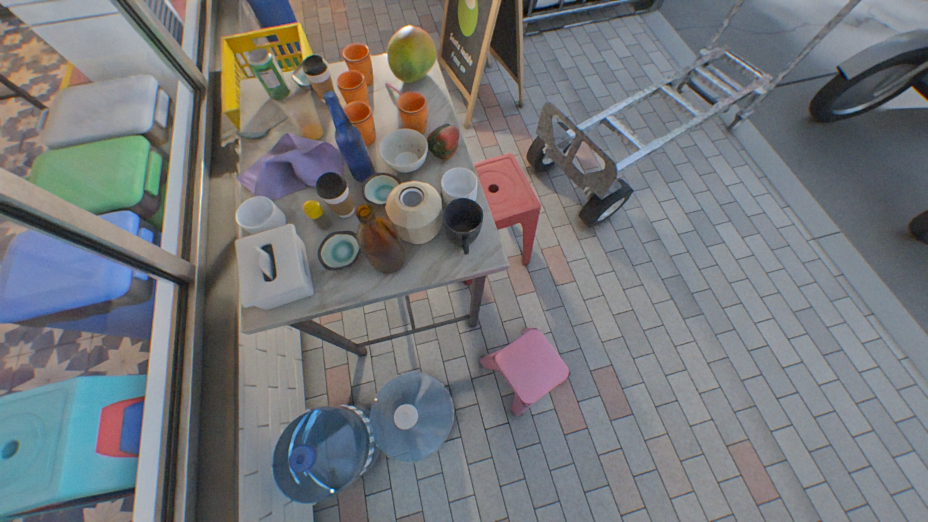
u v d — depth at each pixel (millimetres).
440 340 1386
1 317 894
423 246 734
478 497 1167
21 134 1858
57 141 1143
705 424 1254
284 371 1195
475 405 1286
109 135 1164
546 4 2060
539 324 1410
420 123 816
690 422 1257
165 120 1263
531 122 1867
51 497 697
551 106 1296
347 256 715
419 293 1469
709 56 1673
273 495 959
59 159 1095
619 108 1533
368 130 800
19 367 1355
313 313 675
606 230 1589
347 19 2252
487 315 1427
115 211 1070
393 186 782
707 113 1518
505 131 1842
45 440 740
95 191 1042
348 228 753
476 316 1247
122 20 1195
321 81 838
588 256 1535
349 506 1159
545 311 1433
